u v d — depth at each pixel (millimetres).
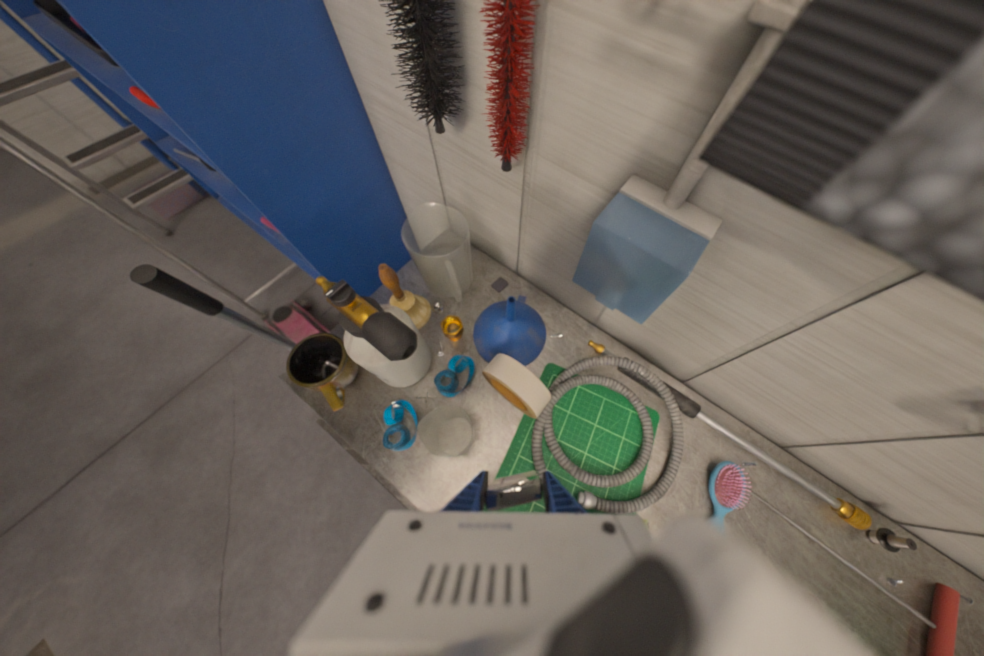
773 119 116
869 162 109
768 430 532
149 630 1035
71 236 1675
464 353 585
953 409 316
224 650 1024
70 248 1643
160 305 1530
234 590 1089
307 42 446
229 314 605
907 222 115
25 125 1503
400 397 545
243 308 1545
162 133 849
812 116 110
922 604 455
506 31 262
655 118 288
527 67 295
